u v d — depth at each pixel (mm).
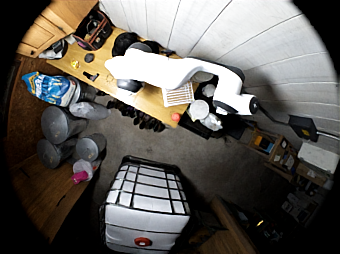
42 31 369
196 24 576
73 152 1947
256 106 415
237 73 412
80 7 466
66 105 1225
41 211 710
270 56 488
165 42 956
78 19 536
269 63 544
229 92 424
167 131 2130
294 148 1571
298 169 1695
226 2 339
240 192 2657
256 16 325
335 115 364
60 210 928
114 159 2082
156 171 1882
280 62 473
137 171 1678
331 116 410
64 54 908
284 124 1083
